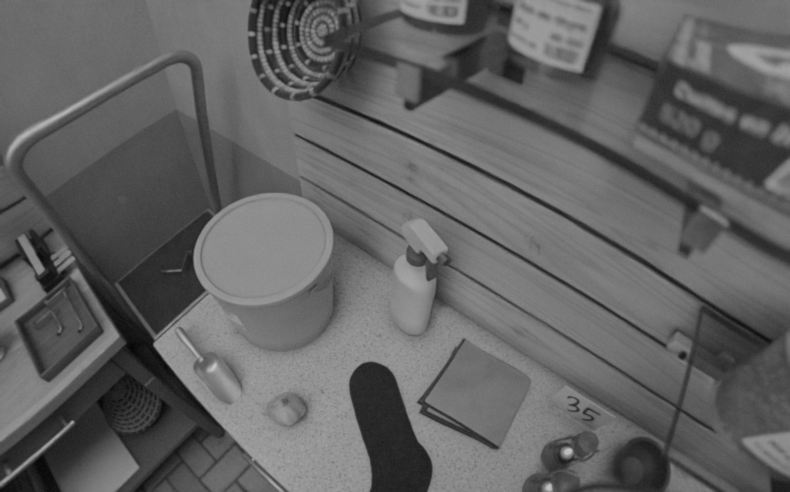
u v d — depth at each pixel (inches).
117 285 36.77
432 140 20.17
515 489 21.06
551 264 20.15
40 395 23.81
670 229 14.16
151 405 42.88
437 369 26.20
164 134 42.25
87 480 38.84
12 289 29.75
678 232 13.96
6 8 23.36
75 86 29.83
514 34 8.90
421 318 25.62
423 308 24.60
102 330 27.58
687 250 7.40
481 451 22.68
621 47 11.55
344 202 30.31
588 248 17.87
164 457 42.66
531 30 8.30
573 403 22.56
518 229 20.21
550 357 25.11
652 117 6.71
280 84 18.72
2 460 23.36
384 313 28.84
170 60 22.95
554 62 8.47
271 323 22.76
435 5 9.61
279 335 24.31
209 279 21.50
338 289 30.02
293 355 26.54
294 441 22.83
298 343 26.15
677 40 6.76
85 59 29.28
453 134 19.03
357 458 22.35
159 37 33.69
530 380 25.48
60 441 41.39
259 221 24.35
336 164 27.05
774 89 5.43
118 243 43.93
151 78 36.64
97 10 27.80
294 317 23.15
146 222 46.44
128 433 40.87
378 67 19.14
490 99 8.62
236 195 45.60
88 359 26.13
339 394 24.94
